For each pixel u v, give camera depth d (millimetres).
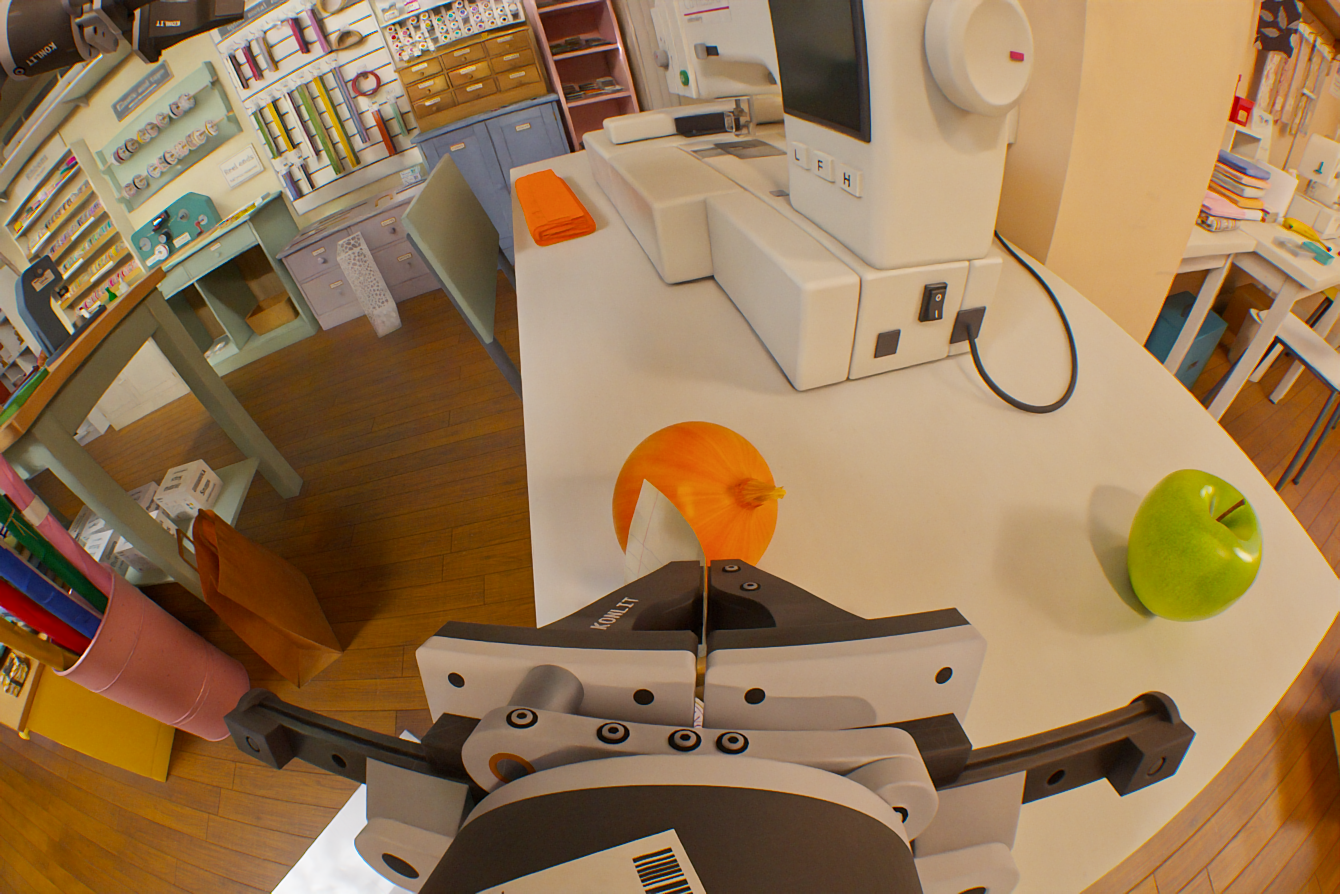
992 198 174
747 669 55
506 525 1242
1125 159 189
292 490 1548
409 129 2111
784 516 240
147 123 1679
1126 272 287
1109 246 269
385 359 2023
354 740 73
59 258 2155
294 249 2110
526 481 1325
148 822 806
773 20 190
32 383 613
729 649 60
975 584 172
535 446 330
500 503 1297
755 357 329
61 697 699
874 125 166
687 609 108
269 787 867
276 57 1679
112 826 793
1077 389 208
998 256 204
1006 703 129
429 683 73
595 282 463
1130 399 180
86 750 704
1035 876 72
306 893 343
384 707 972
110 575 791
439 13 1658
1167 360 471
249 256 2507
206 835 780
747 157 402
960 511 200
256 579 966
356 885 348
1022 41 90
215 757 941
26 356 2391
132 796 867
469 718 71
